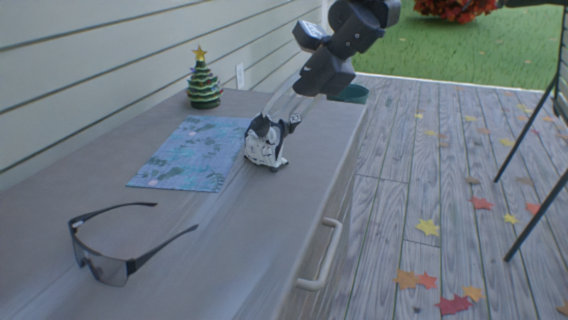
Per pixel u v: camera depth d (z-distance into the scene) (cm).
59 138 86.6
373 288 120.3
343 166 75.4
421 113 245.9
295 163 74.4
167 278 48.7
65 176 70.0
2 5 70.2
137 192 65.6
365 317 110.9
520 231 144.4
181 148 79.3
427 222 148.2
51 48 81.0
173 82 124.3
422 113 245.9
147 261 51.3
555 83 141.0
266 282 48.1
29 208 61.5
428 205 158.8
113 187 66.9
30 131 79.6
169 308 44.6
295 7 228.0
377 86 292.7
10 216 59.7
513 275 125.2
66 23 83.4
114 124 102.3
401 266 128.6
